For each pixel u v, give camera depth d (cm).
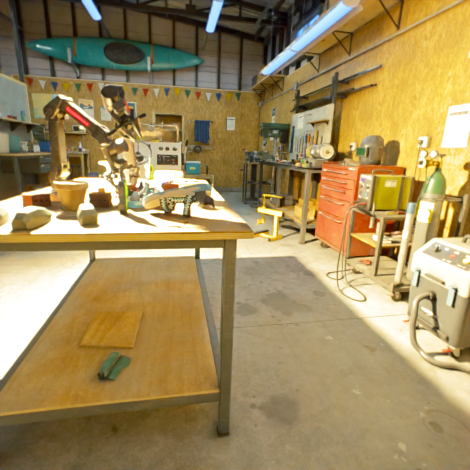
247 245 343.7
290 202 458.6
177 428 114.3
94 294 171.1
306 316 198.2
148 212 109.2
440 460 106.2
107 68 642.2
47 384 105.2
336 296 227.8
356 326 188.4
